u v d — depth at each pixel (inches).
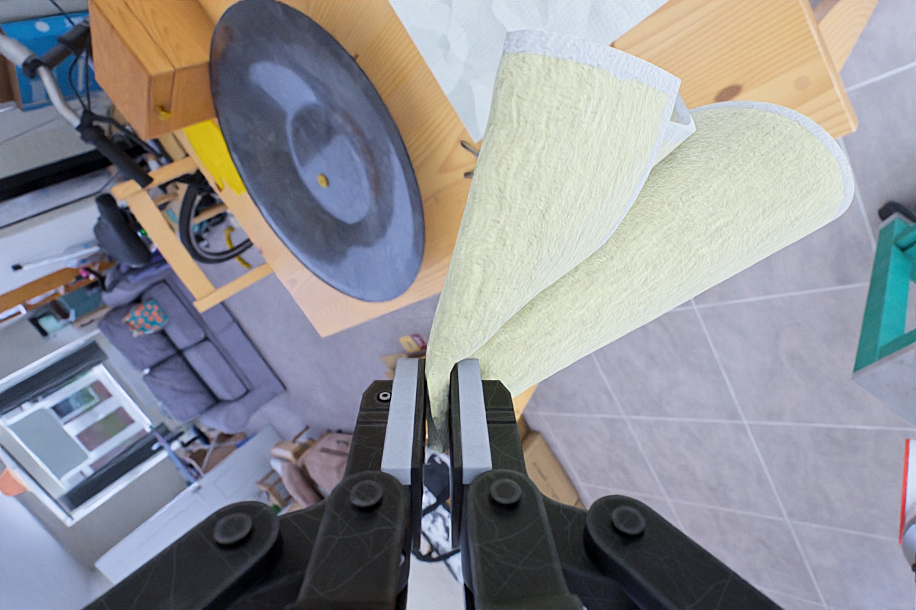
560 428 84.51
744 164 6.09
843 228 41.85
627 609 2.86
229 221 124.60
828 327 47.19
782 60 15.04
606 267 5.43
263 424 236.59
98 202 52.94
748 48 15.41
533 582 2.53
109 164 73.40
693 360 59.34
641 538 2.80
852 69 35.89
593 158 3.81
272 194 35.68
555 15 18.50
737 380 56.98
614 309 5.46
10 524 214.32
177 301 156.53
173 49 30.24
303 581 2.48
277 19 24.29
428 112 25.13
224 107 32.29
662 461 72.90
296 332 138.41
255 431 259.57
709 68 16.37
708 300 53.68
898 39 33.57
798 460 57.77
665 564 2.66
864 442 51.36
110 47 29.94
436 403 4.16
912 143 36.08
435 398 4.15
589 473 86.61
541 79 3.39
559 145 3.58
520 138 3.51
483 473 3.20
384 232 30.12
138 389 313.76
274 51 26.62
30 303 187.12
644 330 61.51
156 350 167.79
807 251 44.64
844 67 36.10
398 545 2.69
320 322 48.82
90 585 247.36
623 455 77.87
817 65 14.59
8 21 71.93
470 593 3.23
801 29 14.37
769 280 48.28
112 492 286.26
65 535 265.66
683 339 58.58
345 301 42.83
